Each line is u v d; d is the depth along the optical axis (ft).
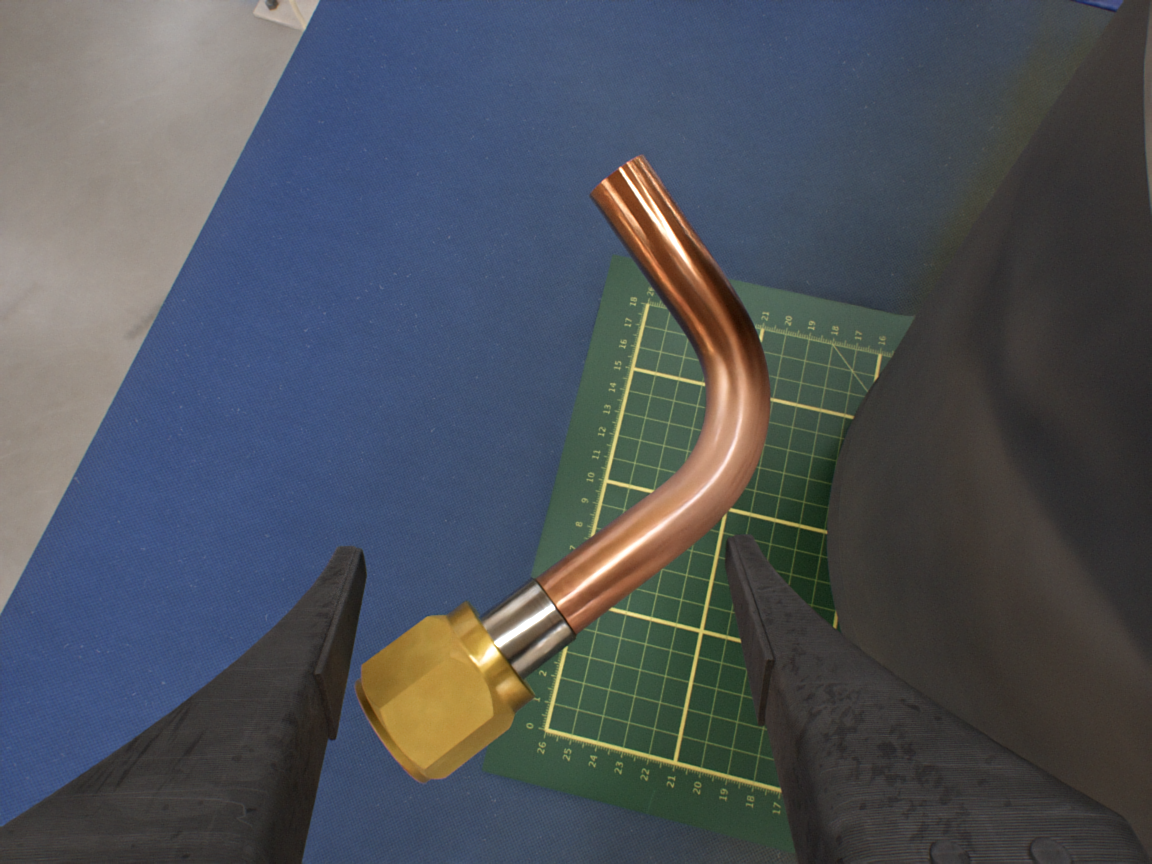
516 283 1.343
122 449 1.255
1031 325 0.565
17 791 1.149
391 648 0.545
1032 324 0.563
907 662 0.931
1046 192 0.578
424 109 1.408
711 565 1.222
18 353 4.498
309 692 0.462
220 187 4.721
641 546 0.553
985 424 0.635
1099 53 0.574
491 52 1.437
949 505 0.717
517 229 1.365
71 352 4.496
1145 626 0.482
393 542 1.245
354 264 1.341
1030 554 0.588
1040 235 0.570
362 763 1.172
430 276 1.344
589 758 1.160
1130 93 0.480
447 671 0.518
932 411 0.758
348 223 1.355
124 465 1.249
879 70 1.412
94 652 1.192
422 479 1.268
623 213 0.563
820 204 1.370
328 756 1.175
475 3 1.452
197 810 0.390
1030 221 0.596
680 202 1.374
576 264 1.350
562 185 1.384
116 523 1.230
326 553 1.241
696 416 1.276
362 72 1.413
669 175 1.386
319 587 0.532
